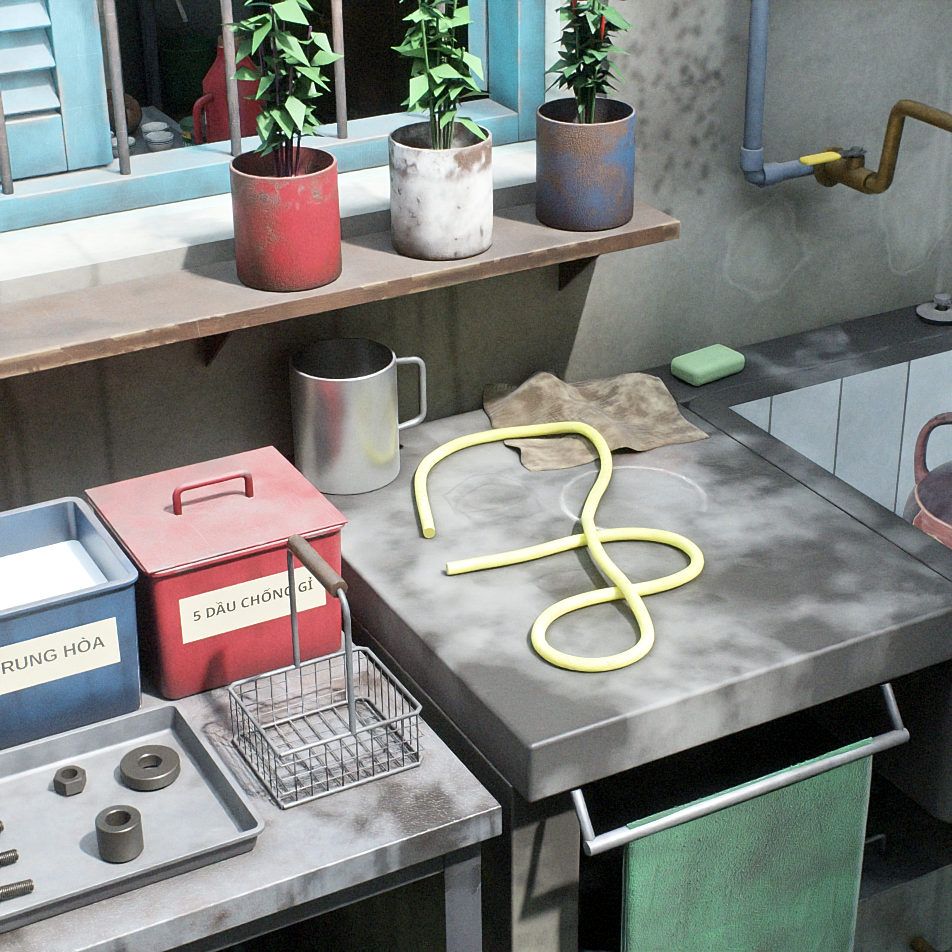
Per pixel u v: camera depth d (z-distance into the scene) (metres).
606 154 1.936
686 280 2.209
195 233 1.921
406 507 1.924
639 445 2.034
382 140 2.092
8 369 1.703
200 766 1.610
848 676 1.706
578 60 1.921
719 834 1.659
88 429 1.916
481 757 1.645
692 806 1.631
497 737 1.603
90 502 1.750
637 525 1.884
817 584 1.778
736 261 2.234
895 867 2.089
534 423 2.088
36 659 1.611
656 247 2.169
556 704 1.605
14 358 1.701
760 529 1.874
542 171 1.969
